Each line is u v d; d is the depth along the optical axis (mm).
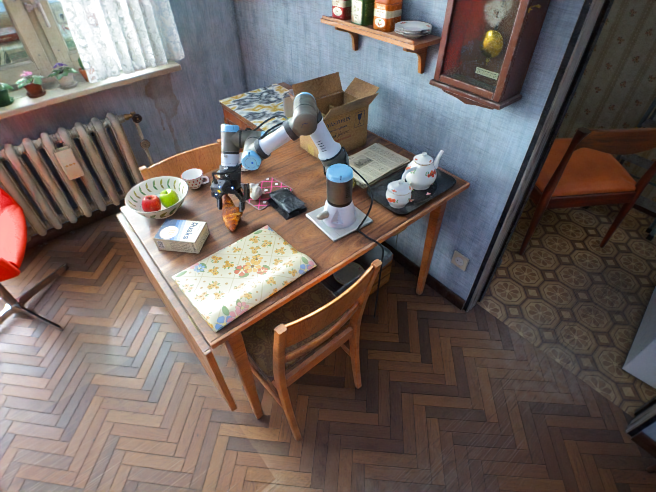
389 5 1362
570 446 1488
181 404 1636
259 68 2504
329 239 1310
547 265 2219
